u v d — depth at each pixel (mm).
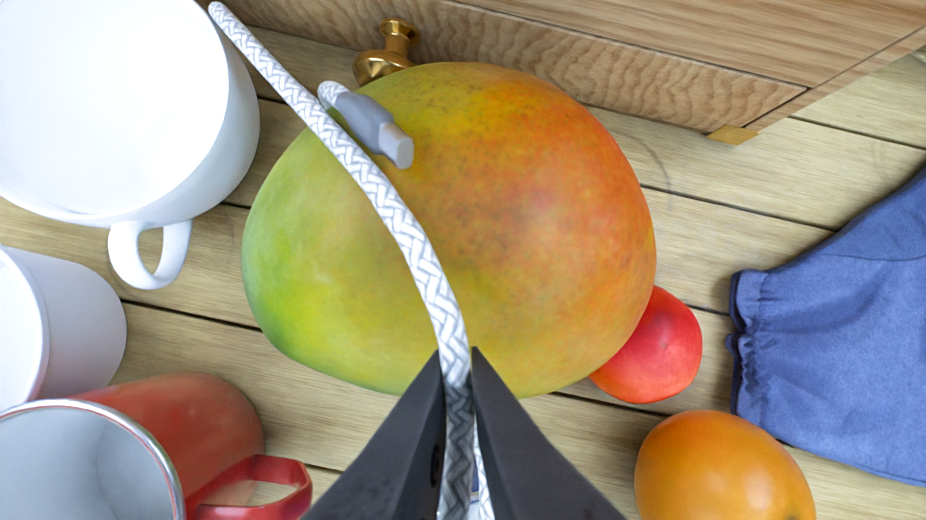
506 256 123
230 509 154
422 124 131
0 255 167
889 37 152
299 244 132
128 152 223
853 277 229
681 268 243
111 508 210
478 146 126
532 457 74
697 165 249
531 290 126
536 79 152
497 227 123
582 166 130
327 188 131
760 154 252
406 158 112
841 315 231
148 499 212
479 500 146
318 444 223
